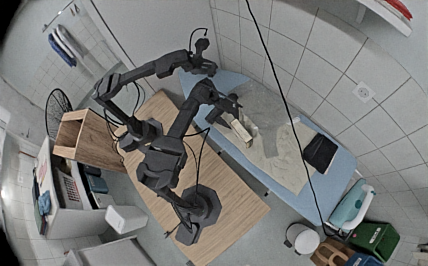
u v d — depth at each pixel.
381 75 0.376
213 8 0.722
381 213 0.879
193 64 0.484
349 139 0.742
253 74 1.011
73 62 1.101
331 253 0.943
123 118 0.535
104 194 1.222
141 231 1.216
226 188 0.669
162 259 1.114
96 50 1.531
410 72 0.271
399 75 0.313
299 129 0.671
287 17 0.497
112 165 1.134
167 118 0.803
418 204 0.467
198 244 0.571
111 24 0.383
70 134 0.937
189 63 0.444
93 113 0.897
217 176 0.689
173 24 0.641
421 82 0.250
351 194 0.536
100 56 1.670
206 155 0.726
